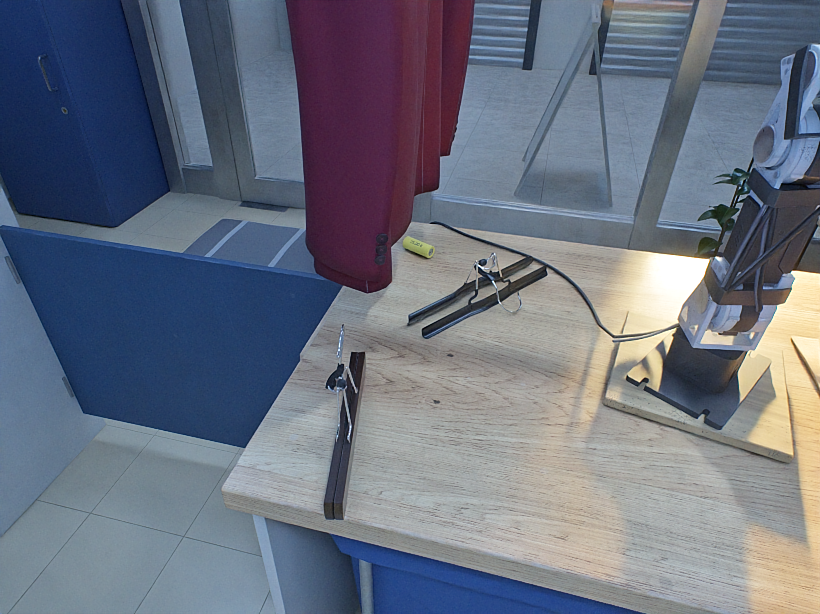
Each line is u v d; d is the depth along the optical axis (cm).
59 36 253.2
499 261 105.2
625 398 74.3
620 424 72.6
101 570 150.5
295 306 131.3
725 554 58.5
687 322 74.2
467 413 73.7
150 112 314.7
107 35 279.1
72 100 264.8
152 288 139.6
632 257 107.2
